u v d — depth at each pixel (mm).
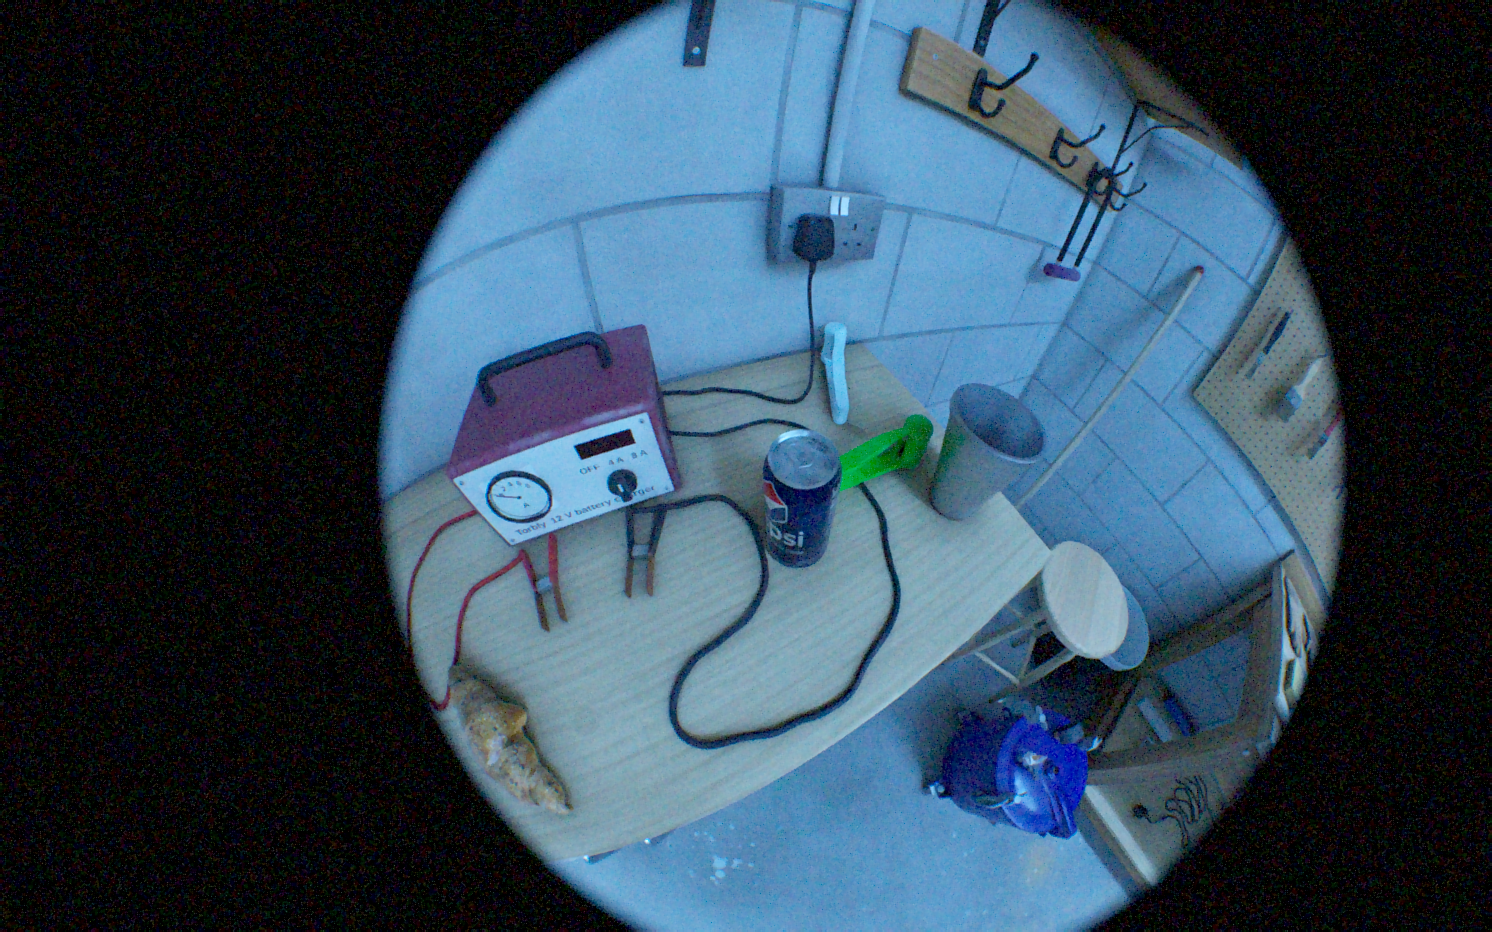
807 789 787
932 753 912
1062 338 1021
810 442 244
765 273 396
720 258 348
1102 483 1048
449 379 208
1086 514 1135
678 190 265
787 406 437
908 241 476
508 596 208
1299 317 349
